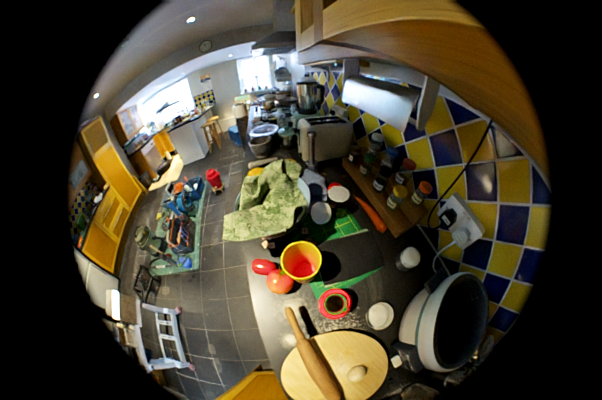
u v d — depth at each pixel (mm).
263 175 391
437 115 264
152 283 816
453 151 253
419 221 414
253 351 636
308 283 340
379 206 475
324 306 238
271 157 747
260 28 1195
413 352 114
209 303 875
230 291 994
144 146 1810
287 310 242
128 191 1291
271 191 380
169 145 2649
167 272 975
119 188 1042
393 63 298
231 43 1237
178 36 509
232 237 265
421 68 76
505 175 111
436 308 146
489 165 153
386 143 518
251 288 323
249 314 872
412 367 89
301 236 435
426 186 340
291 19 695
